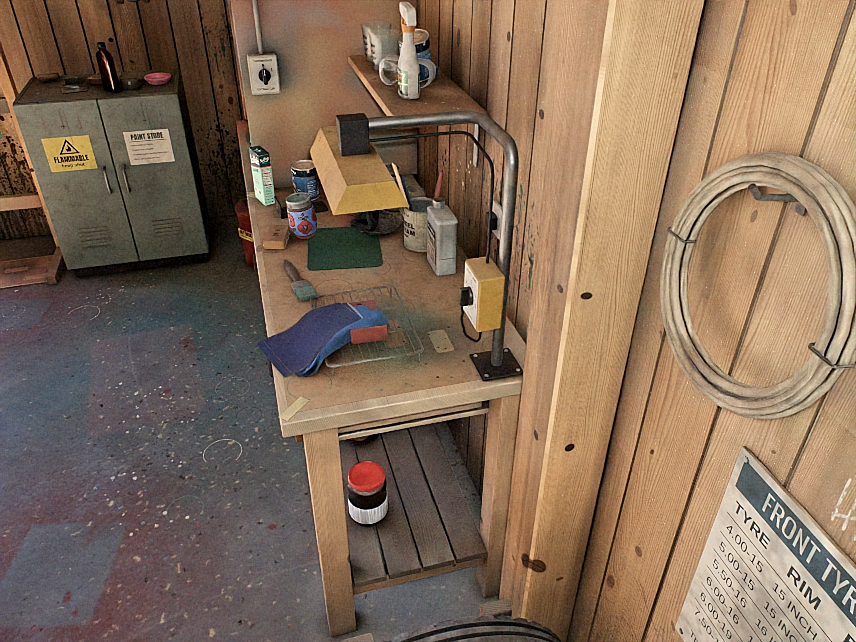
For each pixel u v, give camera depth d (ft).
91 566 6.962
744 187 2.752
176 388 9.284
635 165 3.267
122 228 11.224
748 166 2.686
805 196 2.416
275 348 5.307
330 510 5.392
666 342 3.605
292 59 7.151
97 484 7.866
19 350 9.975
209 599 6.661
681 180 3.282
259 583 6.809
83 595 6.690
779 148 2.648
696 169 3.161
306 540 7.239
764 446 2.988
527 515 4.784
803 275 2.629
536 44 4.595
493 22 5.262
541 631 4.432
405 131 7.916
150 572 6.907
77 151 10.388
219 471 8.041
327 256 6.539
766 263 2.818
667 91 3.094
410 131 7.933
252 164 7.401
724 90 2.909
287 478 7.956
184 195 11.201
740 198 2.900
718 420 3.277
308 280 6.100
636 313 3.815
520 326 5.676
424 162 7.889
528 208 5.142
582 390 4.036
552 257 3.733
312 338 5.238
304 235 6.774
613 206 3.364
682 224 3.066
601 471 4.519
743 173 2.696
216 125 12.705
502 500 5.911
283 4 6.842
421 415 5.464
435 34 6.734
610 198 3.333
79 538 7.246
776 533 2.959
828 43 2.362
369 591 6.741
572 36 3.155
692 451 3.523
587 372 3.963
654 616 4.181
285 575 6.886
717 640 3.517
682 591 3.824
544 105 4.614
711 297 3.187
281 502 7.661
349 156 4.553
